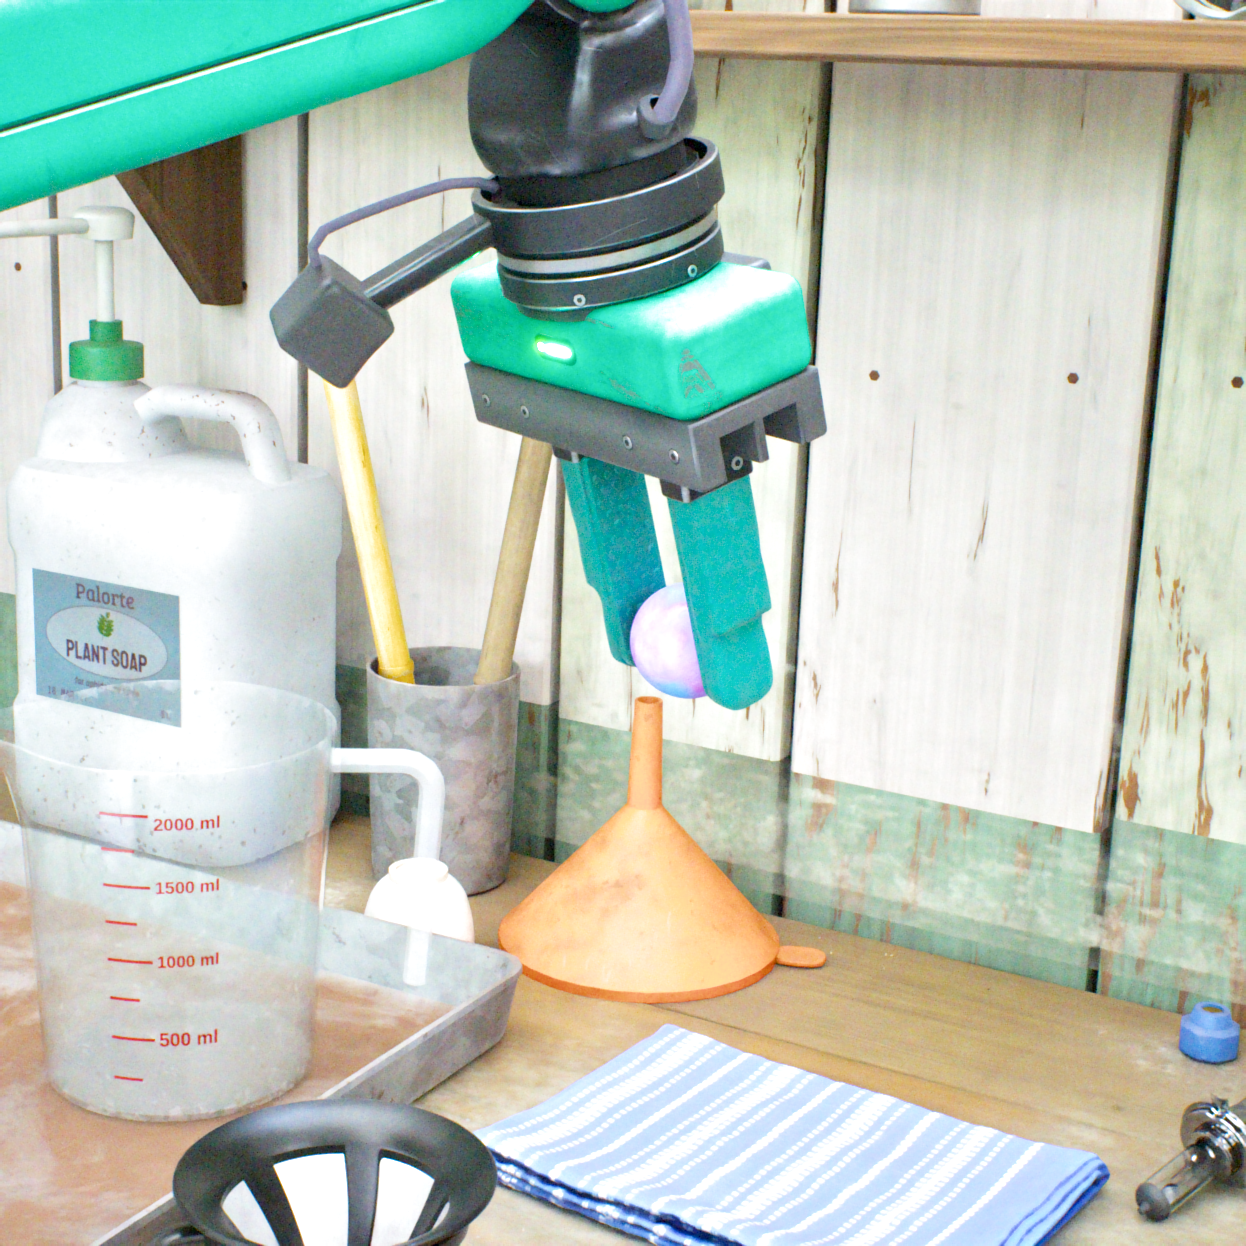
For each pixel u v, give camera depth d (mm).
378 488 1348
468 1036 1028
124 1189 912
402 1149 811
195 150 1304
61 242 1439
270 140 1336
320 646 1308
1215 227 1058
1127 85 1065
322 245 1332
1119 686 1142
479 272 635
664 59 570
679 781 1280
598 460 645
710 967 1135
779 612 1223
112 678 1277
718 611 619
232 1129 804
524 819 1343
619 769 1300
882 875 1224
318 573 1295
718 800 1269
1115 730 1148
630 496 656
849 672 1208
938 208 1127
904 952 1198
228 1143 797
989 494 1145
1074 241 1094
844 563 1196
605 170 569
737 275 583
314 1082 1014
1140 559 1171
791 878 1254
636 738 1159
